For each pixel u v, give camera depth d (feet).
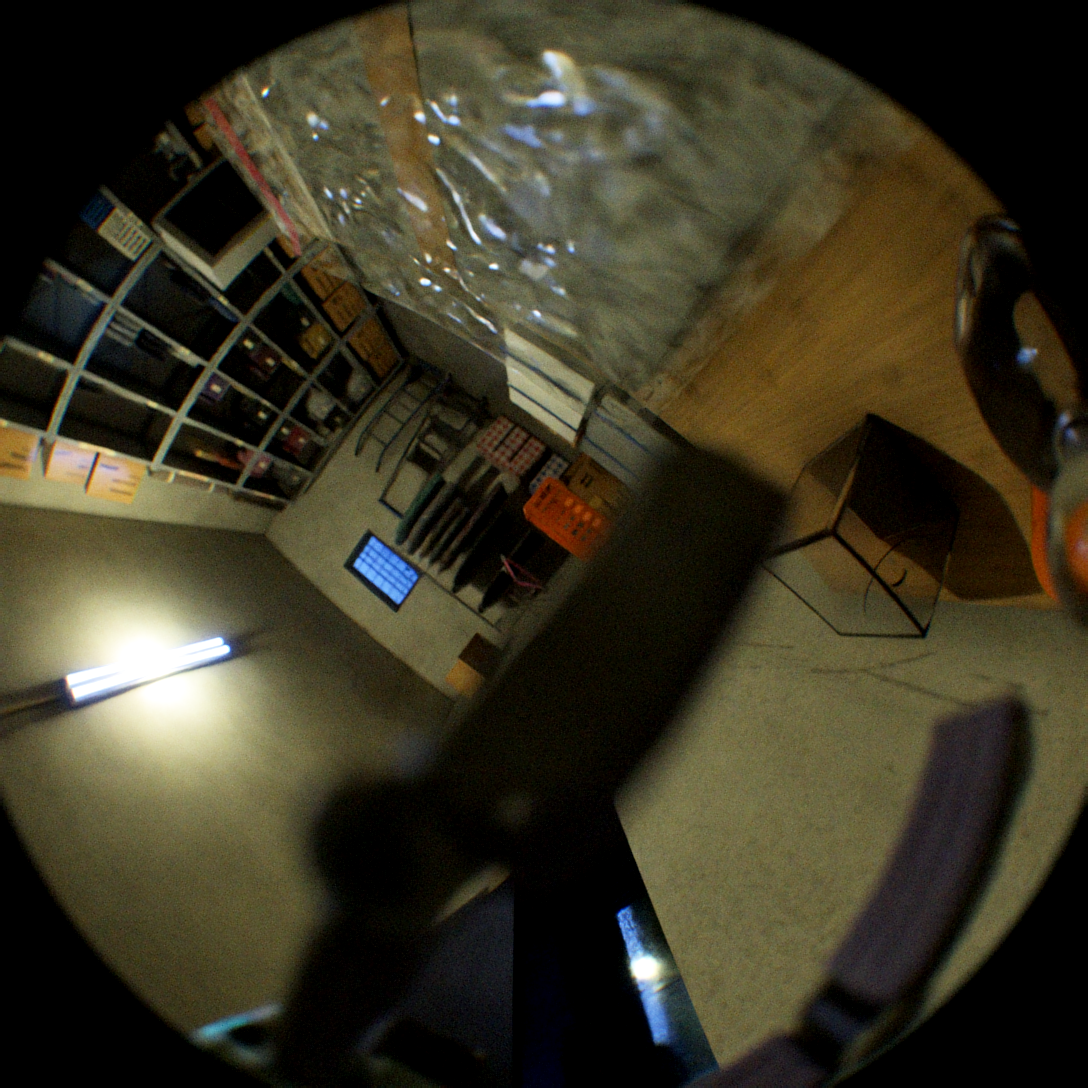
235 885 2.097
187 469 5.685
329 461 11.622
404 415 11.739
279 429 7.827
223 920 1.517
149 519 5.747
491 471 11.919
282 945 1.805
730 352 0.520
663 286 0.446
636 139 0.206
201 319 4.076
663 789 1.125
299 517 11.592
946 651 0.465
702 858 0.746
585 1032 0.547
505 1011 0.607
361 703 8.055
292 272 4.531
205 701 4.186
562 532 5.413
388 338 9.014
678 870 0.776
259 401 6.572
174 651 4.109
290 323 5.721
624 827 1.131
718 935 0.493
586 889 1.329
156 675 3.461
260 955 1.453
